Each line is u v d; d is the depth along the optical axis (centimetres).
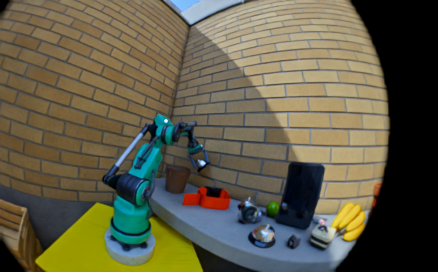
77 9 36.7
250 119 55.6
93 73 55.3
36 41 24.2
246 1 65.5
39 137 34.3
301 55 37.5
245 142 55.4
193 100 86.1
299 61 38.7
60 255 7.8
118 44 63.7
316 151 29.6
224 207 39.2
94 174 56.5
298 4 31.2
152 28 81.3
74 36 41.8
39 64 30.1
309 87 35.0
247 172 50.9
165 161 91.8
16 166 21.1
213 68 79.7
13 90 19.6
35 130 32.5
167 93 96.2
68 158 46.2
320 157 27.5
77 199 46.7
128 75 71.5
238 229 25.9
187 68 99.4
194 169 72.3
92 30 49.1
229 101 66.6
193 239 26.4
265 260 12.0
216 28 86.2
